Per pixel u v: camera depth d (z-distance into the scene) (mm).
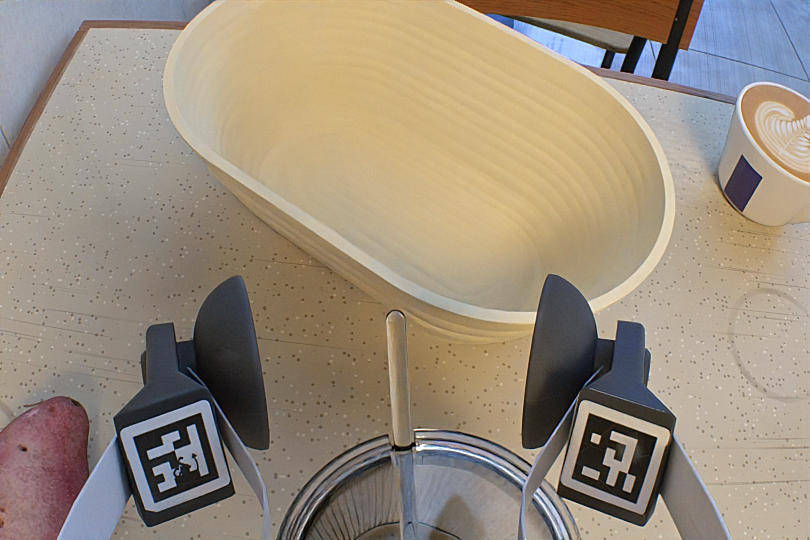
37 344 314
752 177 372
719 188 418
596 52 1652
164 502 114
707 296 370
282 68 372
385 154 396
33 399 298
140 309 332
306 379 322
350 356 331
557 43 1651
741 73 1699
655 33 709
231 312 137
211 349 136
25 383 302
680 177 418
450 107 369
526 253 368
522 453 312
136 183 374
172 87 289
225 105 349
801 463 317
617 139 319
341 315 343
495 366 336
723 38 1781
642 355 131
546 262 361
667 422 110
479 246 368
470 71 354
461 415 320
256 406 134
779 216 383
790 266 390
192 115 311
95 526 97
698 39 1756
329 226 366
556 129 343
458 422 318
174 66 297
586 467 120
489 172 375
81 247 348
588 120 329
